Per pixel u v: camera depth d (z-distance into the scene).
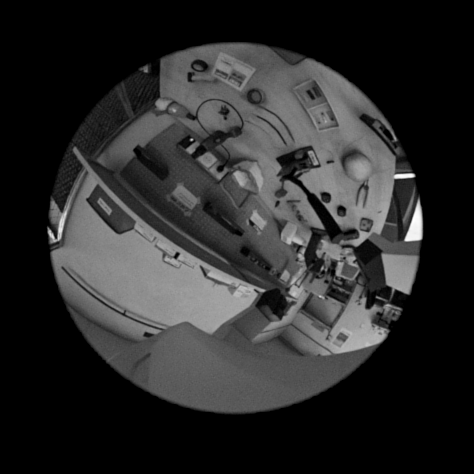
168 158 0.466
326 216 0.140
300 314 2.122
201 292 0.695
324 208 0.151
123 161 0.327
